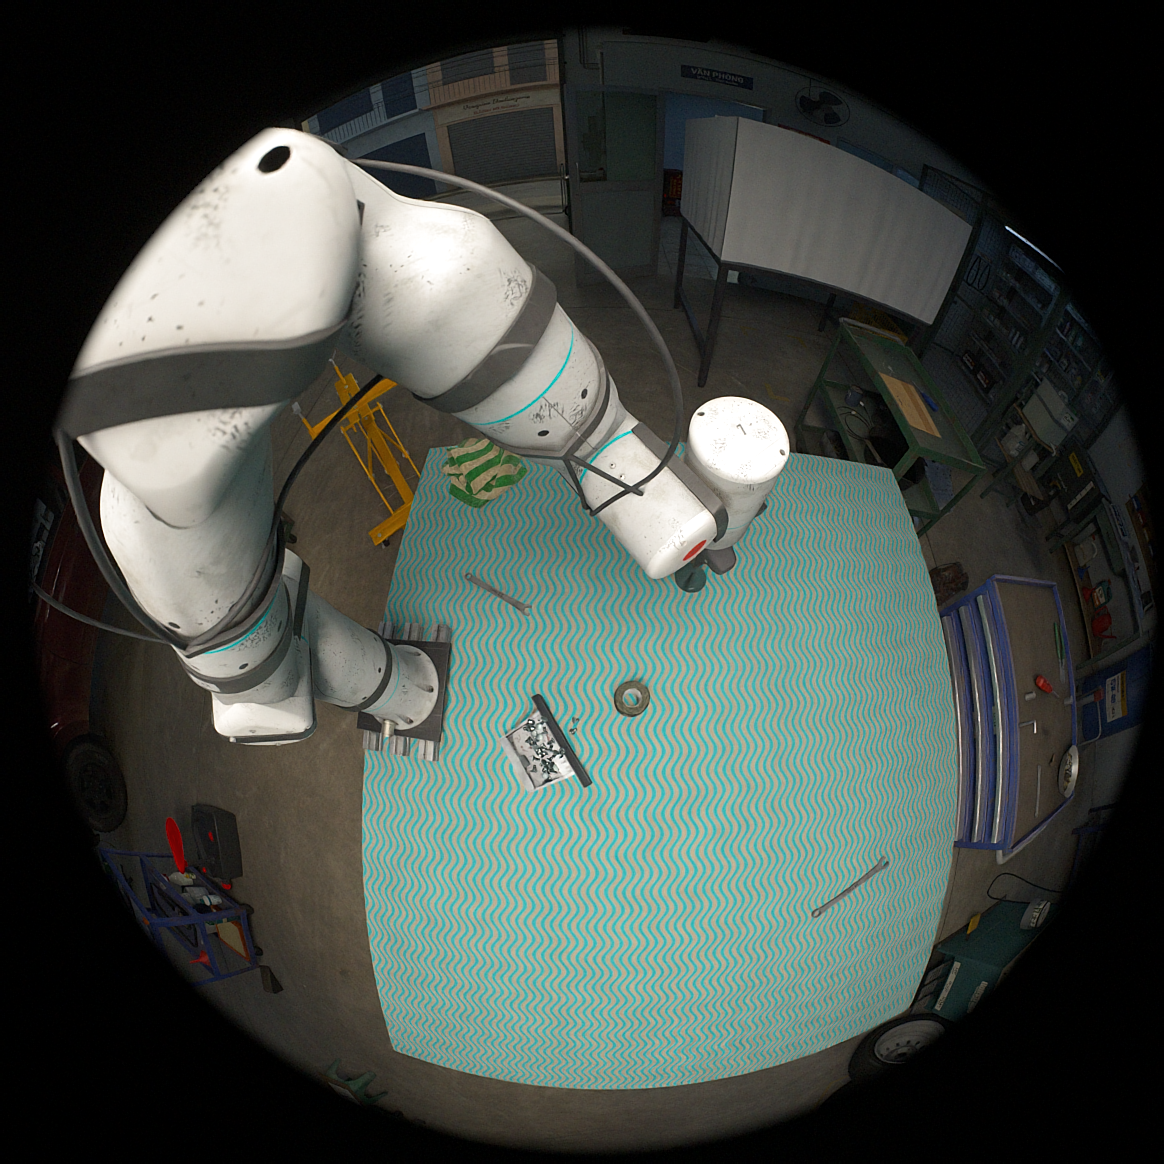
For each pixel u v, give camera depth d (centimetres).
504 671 70.9
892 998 32.0
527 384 20.5
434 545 81.9
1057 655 50.5
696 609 74.6
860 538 80.2
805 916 49.0
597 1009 43.2
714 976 45.4
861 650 69.7
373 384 18.5
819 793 59.3
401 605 76.5
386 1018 37.6
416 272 11.8
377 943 47.5
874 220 84.5
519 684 69.9
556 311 19.3
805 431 179.1
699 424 33.3
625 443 35.2
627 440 35.3
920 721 62.4
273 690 23.7
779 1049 32.2
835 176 70.9
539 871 56.3
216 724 22.9
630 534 35.6
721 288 146.6
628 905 53.3
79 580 84.2
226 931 71.7
